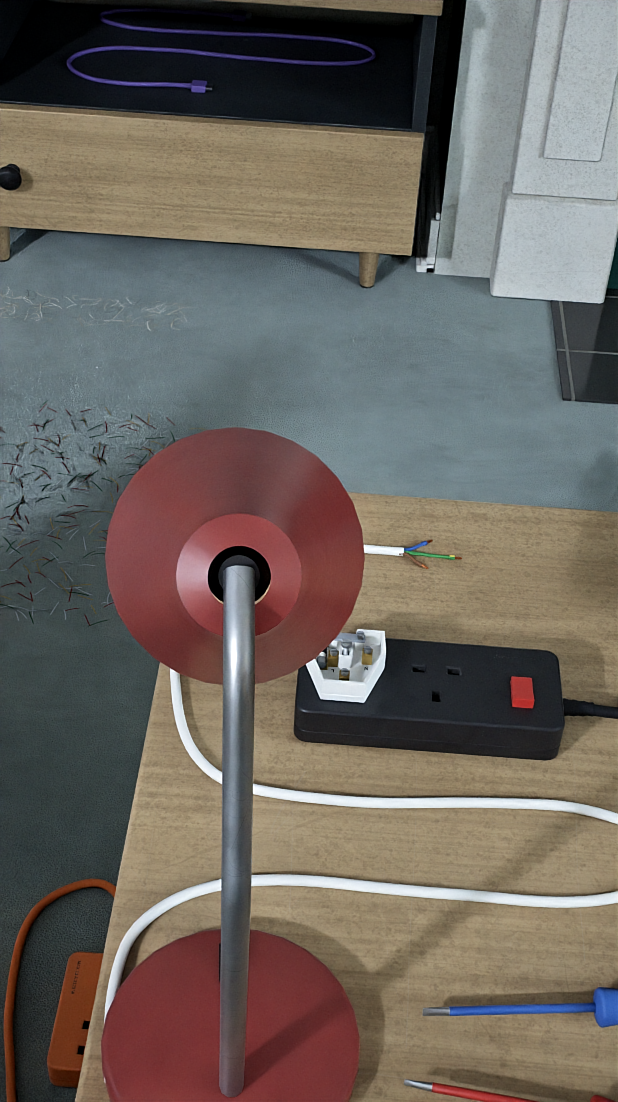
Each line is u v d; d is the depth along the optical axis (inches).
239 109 75.85
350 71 80.18
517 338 79.98
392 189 76.50
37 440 71.02
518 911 31.98
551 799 34.40
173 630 23.81
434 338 79.59
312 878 32.10
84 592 62.98
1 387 74.23
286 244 79.04
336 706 34.69
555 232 80.05
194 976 29.53
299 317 80.57
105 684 58.97
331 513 24.67
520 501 69.17
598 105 75.35
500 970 30.83
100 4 87.44
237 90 77.62
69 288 81.74
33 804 54.20
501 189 81.02
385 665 35.80
